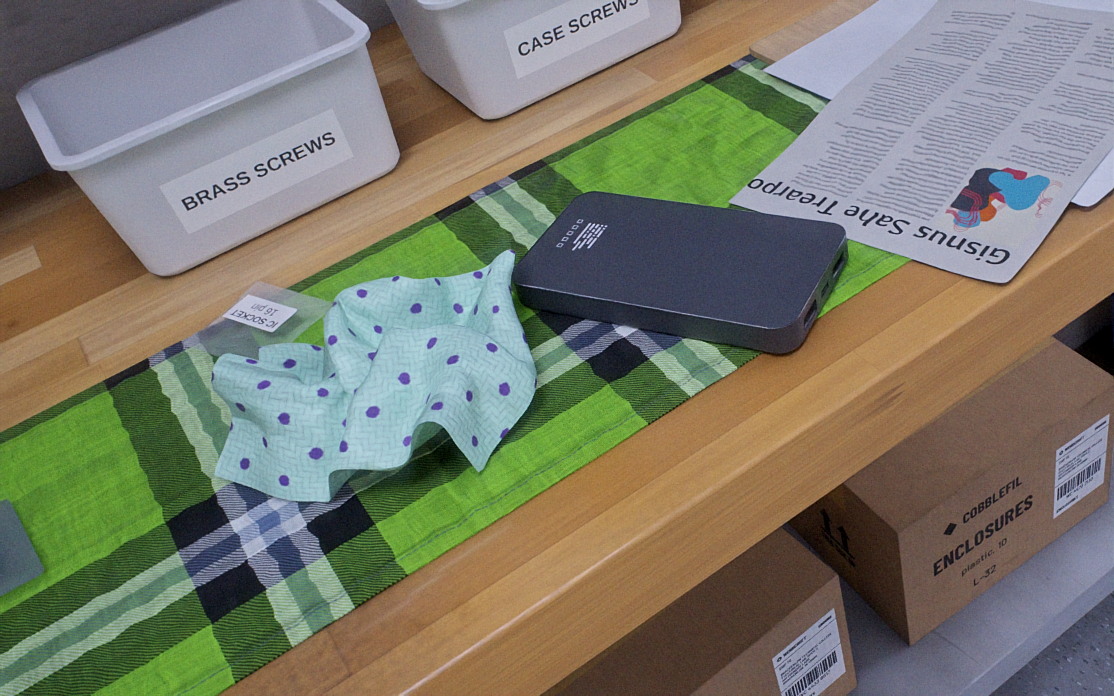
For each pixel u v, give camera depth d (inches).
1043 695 51.14
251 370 17.18
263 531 16.81
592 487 16.50
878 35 24.72
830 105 22.87
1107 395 39.46
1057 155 20.36
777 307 17.83
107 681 15.21
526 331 19.35
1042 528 41.85
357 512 16.79
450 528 16.29
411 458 17.49
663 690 33.21
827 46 24.71
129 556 16.89
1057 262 18.68
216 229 22.25
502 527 16.20
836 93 23.18
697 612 35.05
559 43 24.73
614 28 25.40
